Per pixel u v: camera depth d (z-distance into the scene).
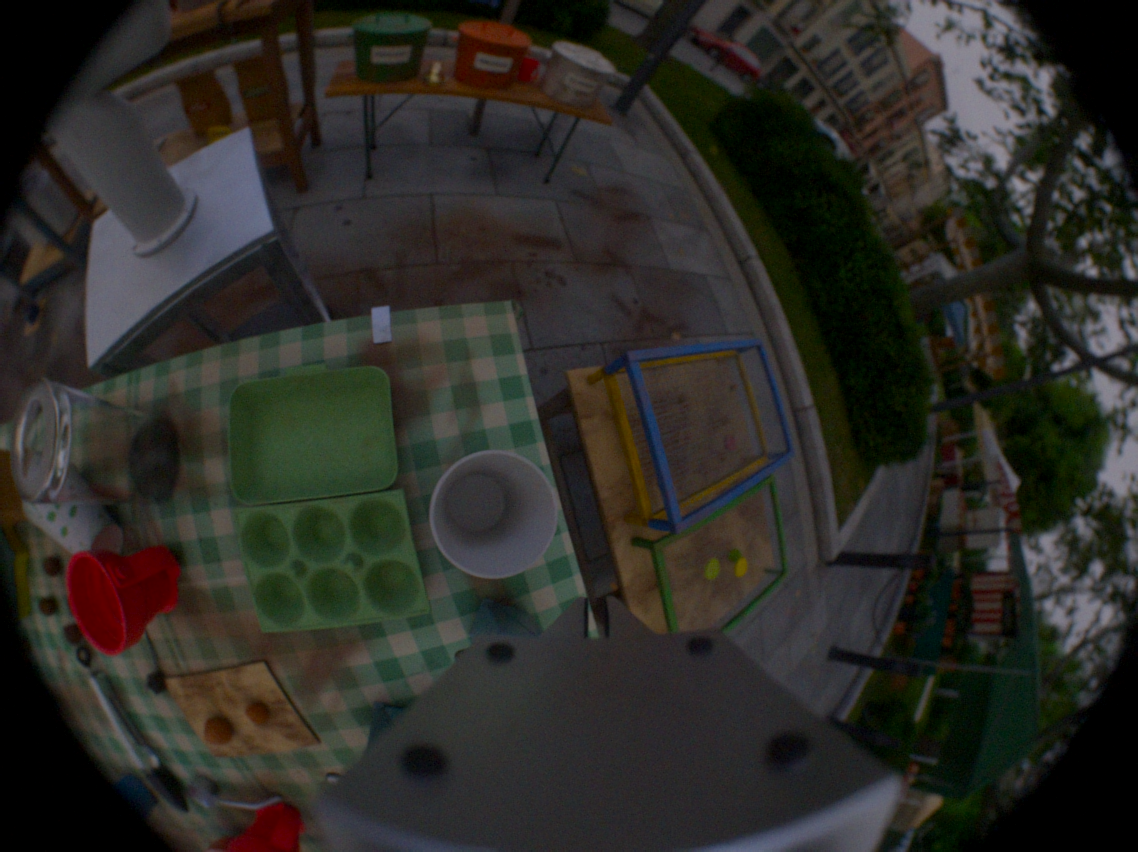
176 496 0.143
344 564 0.177
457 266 1.077
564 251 1.302
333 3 0.833
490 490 0.277
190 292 0.201
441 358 0.290
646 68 1.521
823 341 2.088
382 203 0.991
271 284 0.756
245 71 0.356
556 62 0.770
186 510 0.146
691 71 3.540
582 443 0.701
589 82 0.834
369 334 0.263
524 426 0.311
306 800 0.094
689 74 3.330
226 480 0.175
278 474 0.200
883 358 1.699
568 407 0.763
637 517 0.581
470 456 0.179
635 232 1.541
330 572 0.198
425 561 0.242
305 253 0.828
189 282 0.190
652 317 1.426
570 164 1.485
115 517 0.093
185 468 0.154
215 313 0.642
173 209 0.155
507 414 0.306
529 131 1.433
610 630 0.123
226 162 0.211
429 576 0.240
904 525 3.128
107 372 0.127
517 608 0.264
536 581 0.279
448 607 0.239
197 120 0.365
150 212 0.122
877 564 1.379
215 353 0.186
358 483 0.227
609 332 1.297
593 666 0.052
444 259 1.060
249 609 0.155
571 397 0.646
